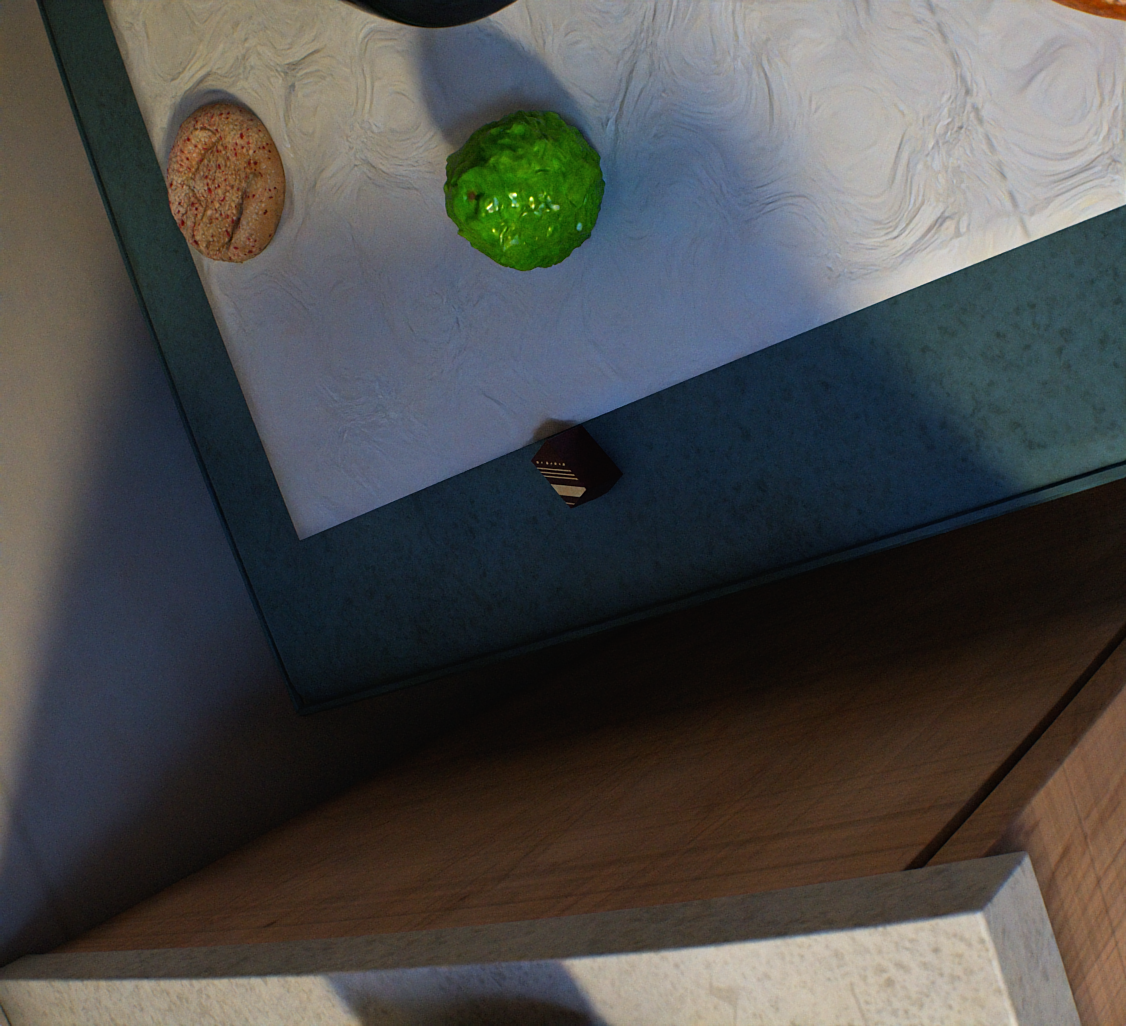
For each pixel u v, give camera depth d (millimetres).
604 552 619
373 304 659
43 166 806
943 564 791
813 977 353
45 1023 627
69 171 818
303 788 833
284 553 742
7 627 726
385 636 713
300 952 511
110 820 741
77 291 805
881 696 568
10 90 799
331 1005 478
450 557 673
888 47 484
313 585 735
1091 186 456
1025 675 508
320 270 673
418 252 635
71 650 750
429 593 687
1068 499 823
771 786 508
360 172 643
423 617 694
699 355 565
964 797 411
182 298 738
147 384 825
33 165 801
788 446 553
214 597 823
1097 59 441
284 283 690
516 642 668
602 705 794
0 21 803
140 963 580
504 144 532
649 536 603
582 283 588
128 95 725
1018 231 476
